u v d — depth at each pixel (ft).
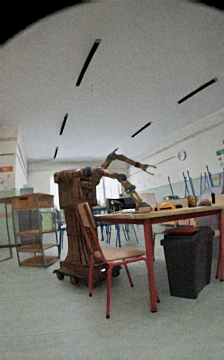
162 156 23.002
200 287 4.316
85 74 8.915
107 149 24.553
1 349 1.806
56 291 4.865
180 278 4.138
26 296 4.284
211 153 16.332
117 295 4.658
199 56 7.741
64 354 2.151
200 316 3.195
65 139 18.839
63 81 9.108
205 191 7.659
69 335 2.742
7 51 4.835
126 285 5.348
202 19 4.771
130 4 4.031
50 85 9.145
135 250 4.441
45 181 25.777
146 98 12.736
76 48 6.481
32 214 14.117
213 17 4.488
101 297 4.551
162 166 23.195
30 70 7.087
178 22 5.189
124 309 3.861
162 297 4.340
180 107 14.377
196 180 18.424
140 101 13.138
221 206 4.524
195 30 5.638
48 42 5.442
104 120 15.860
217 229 6.689
